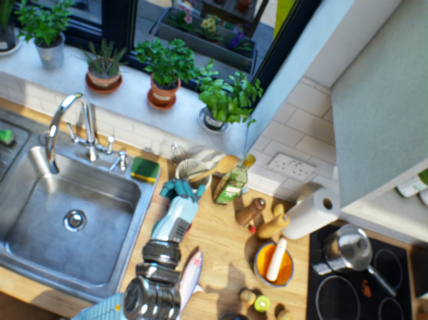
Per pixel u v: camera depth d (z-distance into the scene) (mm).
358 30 503
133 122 872
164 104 899
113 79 830
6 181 782
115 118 891
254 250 946
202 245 897
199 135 905
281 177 974
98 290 728
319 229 1070
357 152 450
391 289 915
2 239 811
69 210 970
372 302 975
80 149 922
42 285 684
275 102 769
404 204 484
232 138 944
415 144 327
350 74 551
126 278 772
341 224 1126
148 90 903
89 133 811
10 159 826
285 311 831
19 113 911
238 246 935
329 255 983
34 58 848
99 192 1041
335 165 853
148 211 896
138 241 837
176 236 409
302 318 871
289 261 898
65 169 961
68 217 956
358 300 962
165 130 874
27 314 1287
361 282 1006
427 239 474
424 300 1064
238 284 868
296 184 991
